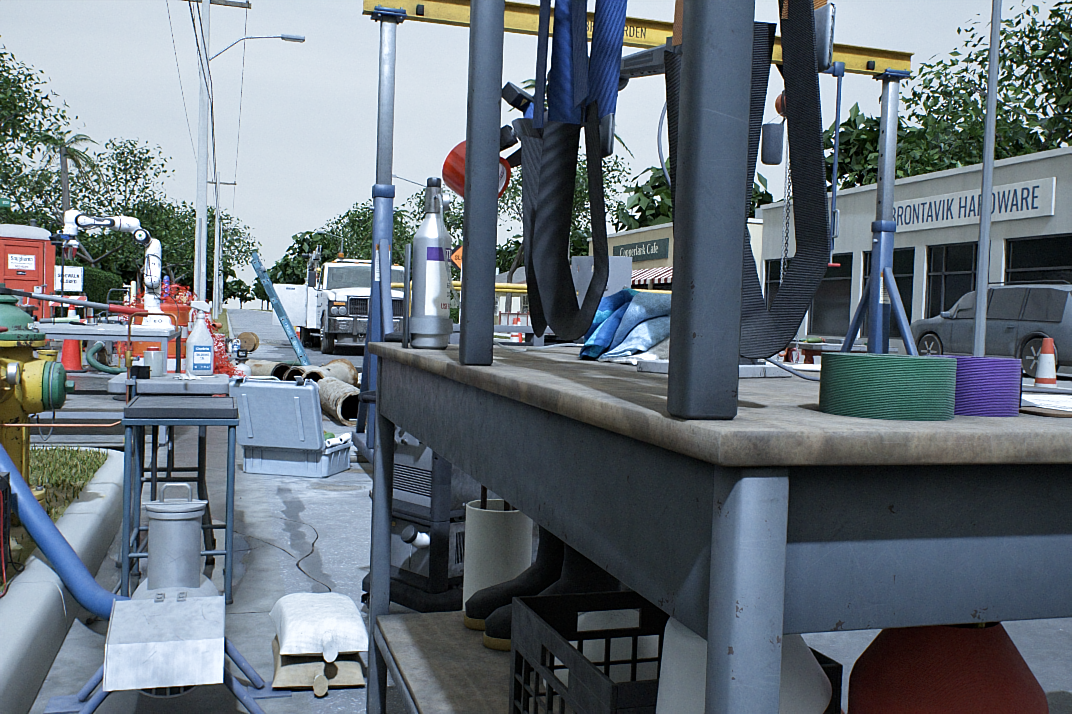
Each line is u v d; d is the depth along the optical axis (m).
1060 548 0.829
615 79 1.245
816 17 0.788
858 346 8.042
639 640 1.848
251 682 2.483
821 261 0.767
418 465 3.010
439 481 2.901
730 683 0.689
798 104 0.785
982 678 1.034
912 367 0.775
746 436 0.670
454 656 2.050
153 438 3.208
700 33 0.708
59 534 3.003
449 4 5.758
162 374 3.938
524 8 5.885
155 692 2.178
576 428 1.013
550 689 1.457
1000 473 0.809
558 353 1.994
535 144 1.351
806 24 0.768
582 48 1.209
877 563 0.779
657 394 0.960
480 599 2.229
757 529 0.687
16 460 3.576
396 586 3.011
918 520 0.788
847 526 0.770
